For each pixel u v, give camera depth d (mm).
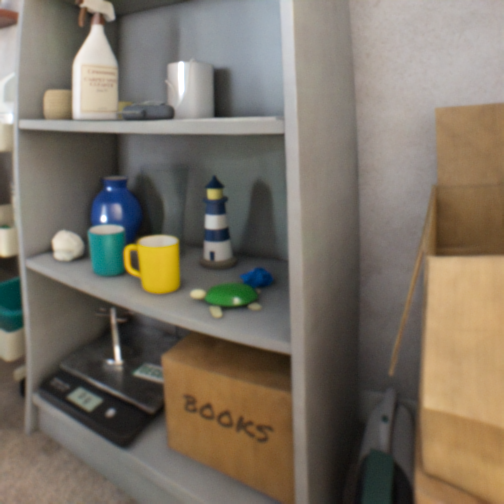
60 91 848
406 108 804
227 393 566
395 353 352
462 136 691
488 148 666
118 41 1144
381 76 835
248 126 555
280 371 582
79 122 714
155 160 1032
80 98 781
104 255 719
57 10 950
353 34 873
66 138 940
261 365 602
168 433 602
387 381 728
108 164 1060
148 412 647
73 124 722
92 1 835
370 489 490
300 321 481
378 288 774
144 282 661
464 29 769
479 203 655
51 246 841
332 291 600
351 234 726
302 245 499
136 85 1091
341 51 758
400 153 797
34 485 616
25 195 804
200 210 954
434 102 780
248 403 549
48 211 854
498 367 290
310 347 495
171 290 662
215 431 565
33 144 847
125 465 604
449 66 775
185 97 855
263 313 584
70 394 691
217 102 967
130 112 724
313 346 506
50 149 890
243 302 602
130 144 1078
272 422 528
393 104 817
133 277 725
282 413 524
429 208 527
